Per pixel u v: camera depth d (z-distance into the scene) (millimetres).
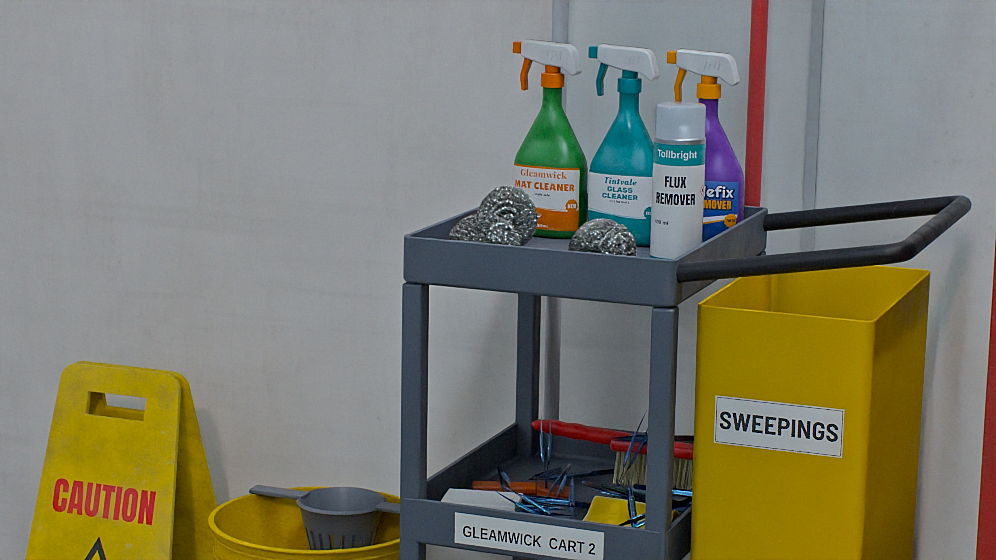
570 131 3081
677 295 2704
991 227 3082
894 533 2898
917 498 3187
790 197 3179
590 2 3239
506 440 3213
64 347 3676
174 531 3514
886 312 2711
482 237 2785
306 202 3465
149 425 3366
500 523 2828
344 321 3477
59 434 3419
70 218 3629
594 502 2962
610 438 3132
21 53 3609
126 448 3376
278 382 3539
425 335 2839
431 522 2865
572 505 2977
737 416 2729
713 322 2720
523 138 3314
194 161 3526
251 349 3547
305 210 3468
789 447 2712
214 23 3471
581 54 3258
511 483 3079
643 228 3037
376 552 3063
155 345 3611
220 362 3572
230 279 3539
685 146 2832
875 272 3000
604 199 3047
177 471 3457
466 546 2852
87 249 3627
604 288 2722
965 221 3094
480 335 3395
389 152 3398
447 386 3431
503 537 2830
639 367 3309
